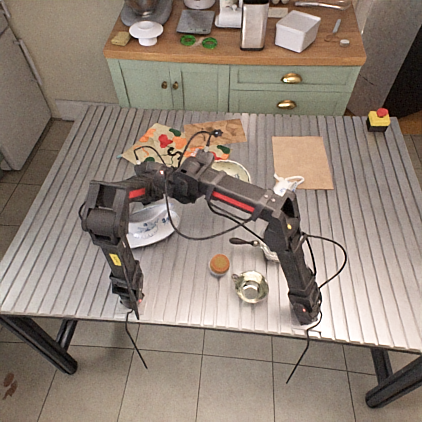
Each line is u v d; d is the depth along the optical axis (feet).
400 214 4.193
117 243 2.735
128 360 5.693
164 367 5.618
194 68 5.784
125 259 2.950
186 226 4.136
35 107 8.529
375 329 3.405
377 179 4.529
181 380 5.503
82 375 5.589
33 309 3.569
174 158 4.829
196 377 5.523
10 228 7.290
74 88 8.663
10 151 7.711
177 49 5.649
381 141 4.947
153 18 5.988
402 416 5.234
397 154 4.788
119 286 3.304
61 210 4.315
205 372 5.562
